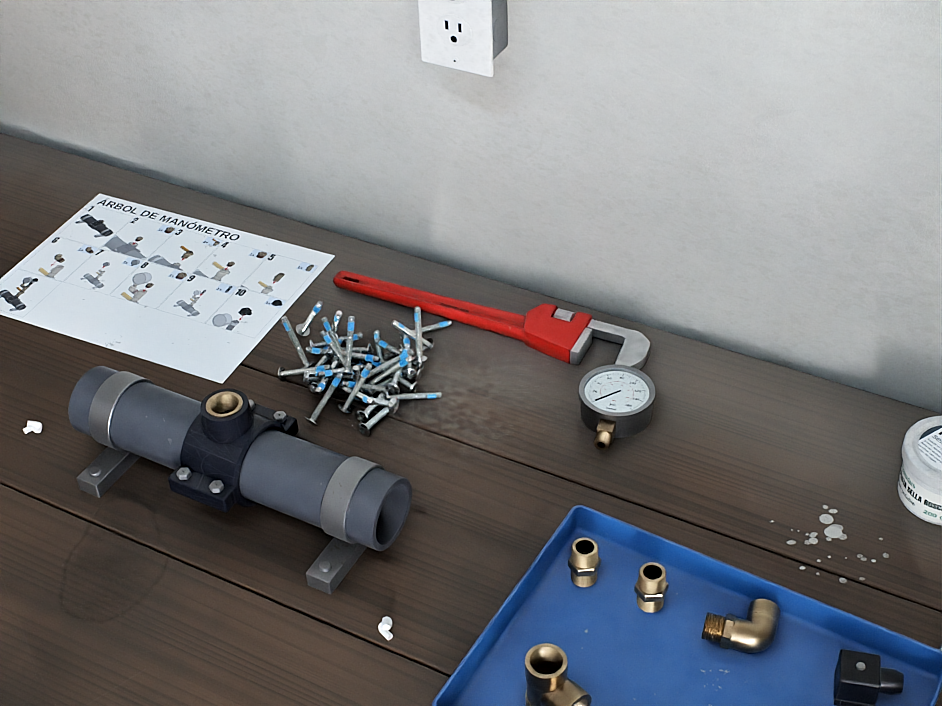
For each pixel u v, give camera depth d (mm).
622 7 1101
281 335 1276
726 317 1247
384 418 1185
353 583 1046
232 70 1361
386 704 961
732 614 1008
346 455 1152
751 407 1181
